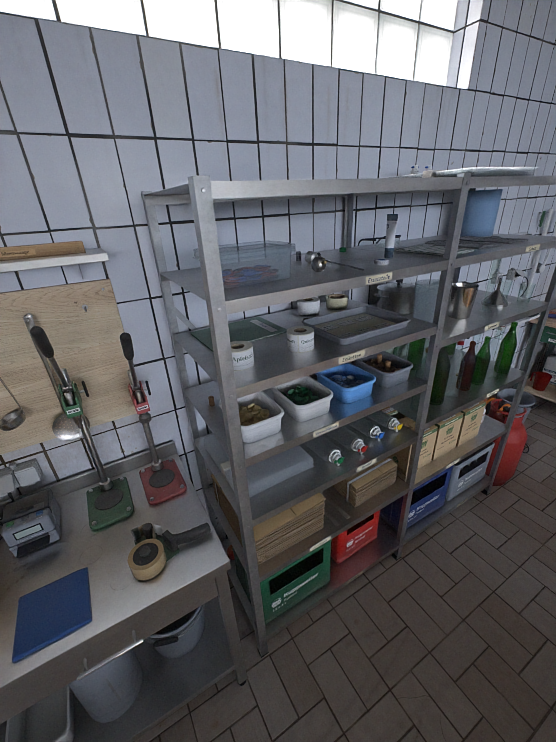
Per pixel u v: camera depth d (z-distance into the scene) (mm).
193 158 1159
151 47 996
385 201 1646
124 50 969
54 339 1132
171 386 1435
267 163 1291
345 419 1201
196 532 1097
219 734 1314
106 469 1386
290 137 1299
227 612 1182
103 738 1175
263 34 1237
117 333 1227
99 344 1210
